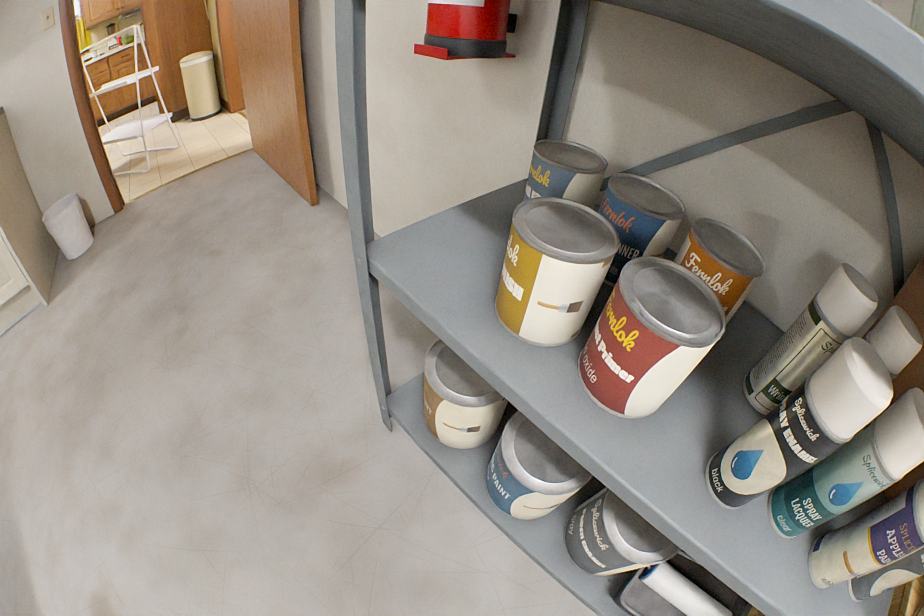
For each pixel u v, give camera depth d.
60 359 0.827
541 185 0.494
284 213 1.487
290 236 1.375
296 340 1.034
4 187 0.685
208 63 2.213
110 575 0.453
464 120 0.809
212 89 2.385
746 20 0.135
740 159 0.422
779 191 0.394
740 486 0.249
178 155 1.967
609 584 0.537
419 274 0.470
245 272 1.215
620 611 0.496
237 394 0.885
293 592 0.570
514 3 0.554
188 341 0.980
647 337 0.275
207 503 0.667
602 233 0.357
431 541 0.692
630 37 0.449
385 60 0.898
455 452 0.728
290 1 0.897
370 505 0.736
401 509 0.738
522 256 0.345
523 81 0.642
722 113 0.409
